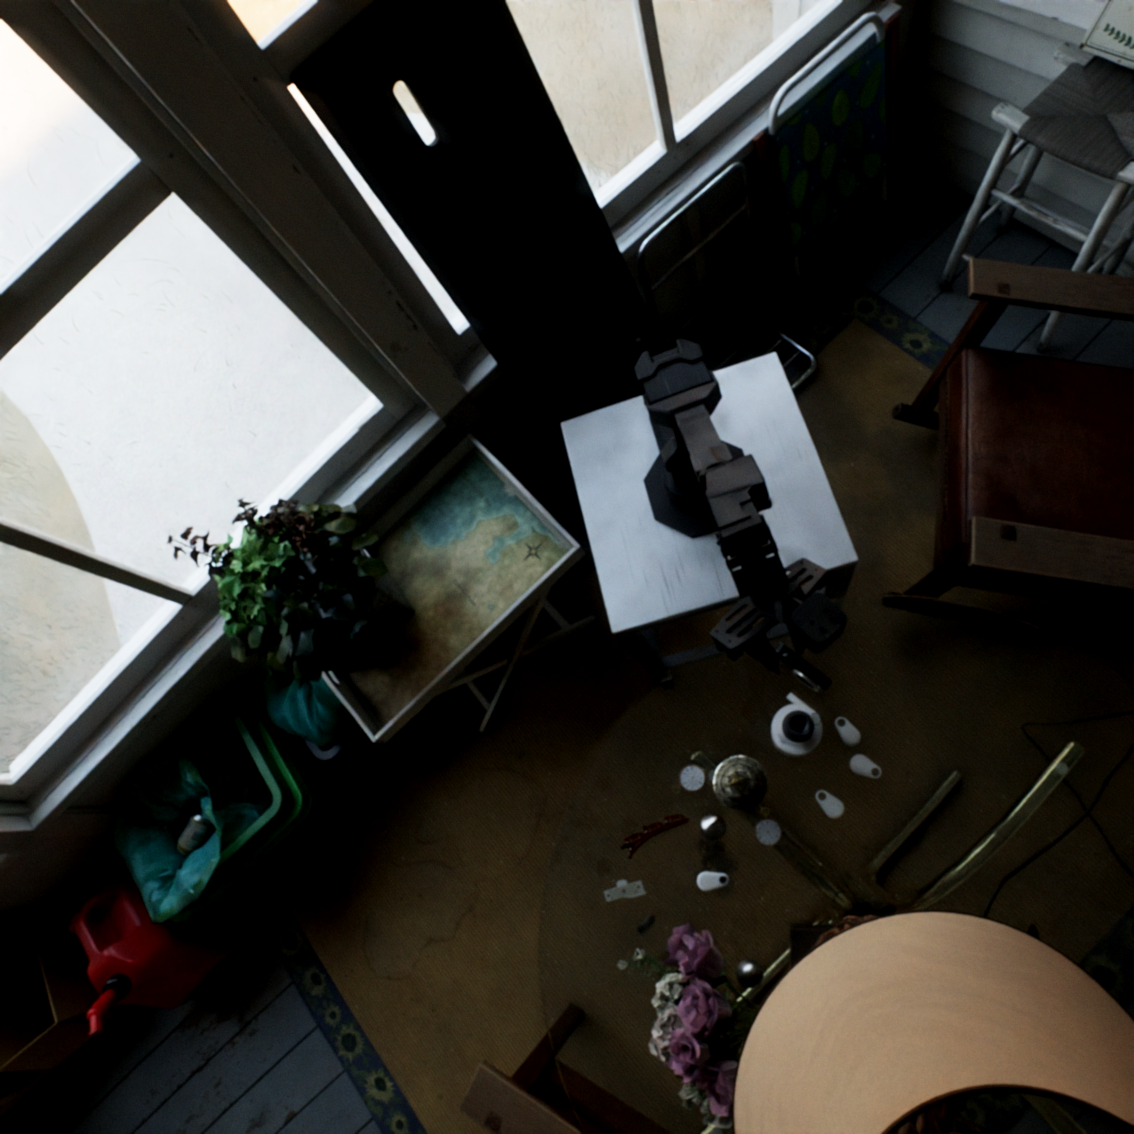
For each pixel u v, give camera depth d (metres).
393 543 1.778
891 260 2.160
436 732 2.077
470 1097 1.170
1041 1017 0.450
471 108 1.168
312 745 1.850
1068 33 1.592
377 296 1.304
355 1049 1.853
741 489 0.760
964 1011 0.458
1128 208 1.785
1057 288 1.346
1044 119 1.498
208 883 1.721
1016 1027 0.437
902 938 0.571
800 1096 0.483
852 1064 0.460
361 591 1.405
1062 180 1.872
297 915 2.016
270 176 1.010
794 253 2.041
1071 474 1.397
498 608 1.644
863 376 2.061
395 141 1.130
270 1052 1.915
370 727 1.603
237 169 0.971
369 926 1.951
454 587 1.692
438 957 1.876
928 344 2.036
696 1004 0.880
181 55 0.831
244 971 2.010
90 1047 2.065
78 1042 1.897
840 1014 0.516
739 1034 0.886
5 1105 2.042
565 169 1.348
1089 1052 0.424
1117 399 1.429
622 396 1.845
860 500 1.954
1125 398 1.428
